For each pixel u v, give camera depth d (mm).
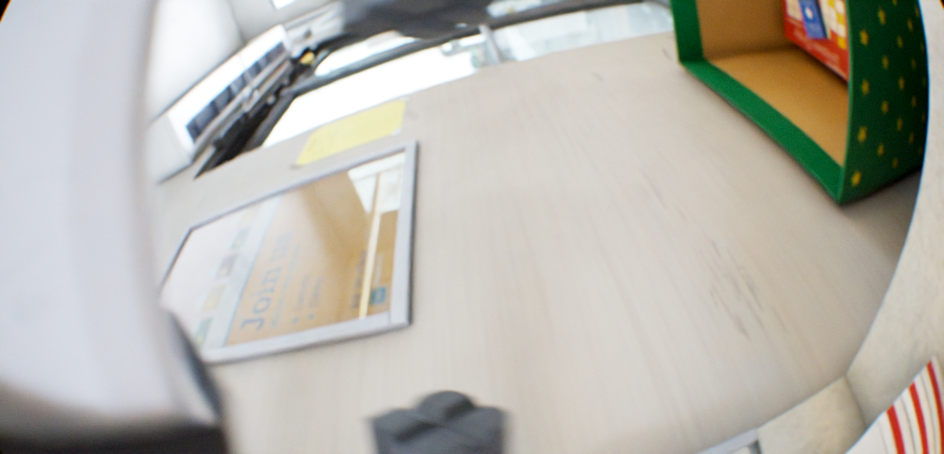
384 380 492
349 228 755
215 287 742
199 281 778
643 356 424
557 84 986
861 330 326
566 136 792
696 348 409
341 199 842
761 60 813
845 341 330
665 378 397
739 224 514
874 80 328
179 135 1390
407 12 54
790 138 572
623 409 387
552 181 697
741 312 419
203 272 799
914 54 282
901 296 194
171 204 1210
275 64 2364
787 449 270
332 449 432
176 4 4154
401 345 527
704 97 785
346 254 699
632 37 1144
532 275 558
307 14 5927
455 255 626
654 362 415
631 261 527
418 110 1081
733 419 334
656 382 397
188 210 1101
